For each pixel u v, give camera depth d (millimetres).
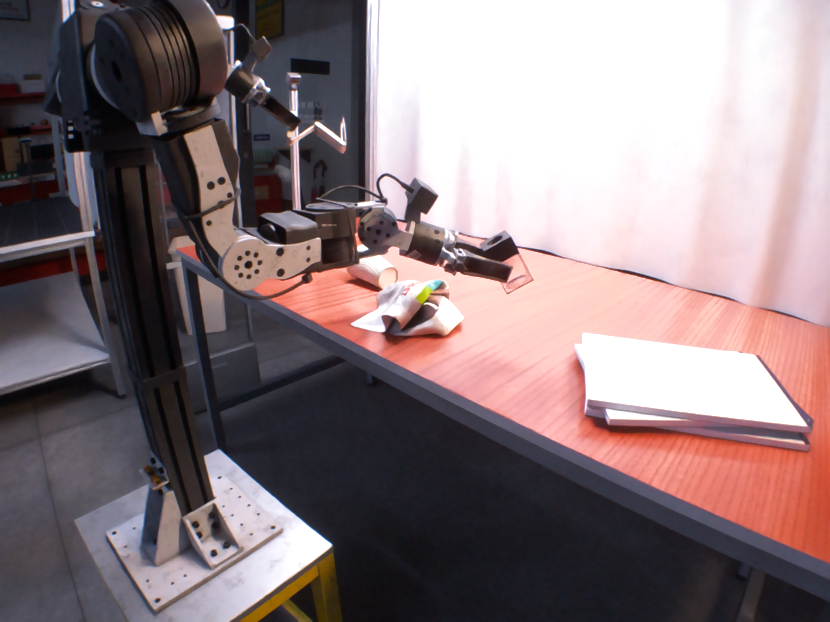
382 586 1122
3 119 3670
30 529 1126
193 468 639
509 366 697
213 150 409
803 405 588
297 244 516
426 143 1567
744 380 599
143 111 348
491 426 606
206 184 417
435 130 1533
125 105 363
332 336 800
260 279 495
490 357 723
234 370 1867
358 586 1117
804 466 462
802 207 881
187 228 458
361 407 1916
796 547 355
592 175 1206
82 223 1553
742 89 903
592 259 1264
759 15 824
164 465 605
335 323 828
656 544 1244
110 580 584
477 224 1519
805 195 870
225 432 1700
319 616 768
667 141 1059
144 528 643
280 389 2017
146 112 350
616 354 674
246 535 698
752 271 976
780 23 794
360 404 1937
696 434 533
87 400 1811
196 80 369
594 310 931
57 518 1188
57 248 1514
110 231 492
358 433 1748
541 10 1184
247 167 2715
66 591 966
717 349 767
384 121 1701
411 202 580
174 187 421
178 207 435
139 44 310
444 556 1223
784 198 893
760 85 868
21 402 1732
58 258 3013
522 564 1198
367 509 1382
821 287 876
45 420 1639
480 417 615
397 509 1388
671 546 1232
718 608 1014
